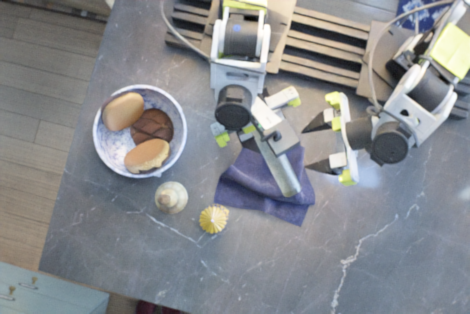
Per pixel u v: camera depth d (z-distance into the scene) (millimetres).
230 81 701
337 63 1192
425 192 1168
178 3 1202
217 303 1144
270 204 1153
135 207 1161
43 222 2015
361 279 1150
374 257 1155
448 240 1159
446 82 725
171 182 1160
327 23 1166
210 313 1142
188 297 1144
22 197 2023
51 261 1149
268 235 1157
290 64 1157
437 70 712
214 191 1165
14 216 2016
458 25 728
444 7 2098
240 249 1154
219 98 700
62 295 1689
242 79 701
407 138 673
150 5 1201
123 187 1164
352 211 1163
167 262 1151
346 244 1157
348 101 1185
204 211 1058
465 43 719
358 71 1191
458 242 1159
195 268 1150
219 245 1155
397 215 1163
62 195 1162
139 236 1155
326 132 1178
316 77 1148
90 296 1774
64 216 1158
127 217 1159
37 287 1691
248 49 676
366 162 1173
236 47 674
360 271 1152
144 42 1193
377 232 1160
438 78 706
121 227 1157
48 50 2075
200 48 1145
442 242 1159
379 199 1166
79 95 2060
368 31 1159
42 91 2060
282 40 1148
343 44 1155
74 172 1166
